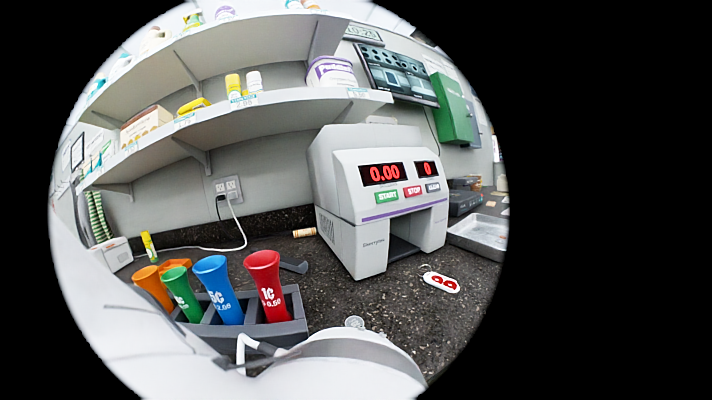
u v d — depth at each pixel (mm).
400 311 124
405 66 350
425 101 386
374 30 349
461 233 197
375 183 183
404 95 388
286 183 547
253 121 362
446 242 203
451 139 417
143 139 265
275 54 386
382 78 375
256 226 557
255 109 299
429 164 177
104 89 207
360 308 155
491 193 307
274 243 459
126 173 396
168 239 563
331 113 369
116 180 408
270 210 565
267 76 460
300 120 405
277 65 448
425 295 126
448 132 421
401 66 352
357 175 186
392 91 386
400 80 371
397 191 176
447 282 120
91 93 212
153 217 560
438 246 192
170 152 398
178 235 560
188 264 365
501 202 204
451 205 288
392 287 168
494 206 212
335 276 239
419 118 486
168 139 310
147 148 304
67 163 448
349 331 71
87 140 447
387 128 210
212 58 340
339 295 191
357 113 368
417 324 96
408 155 187
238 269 329
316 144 290
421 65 337
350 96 257
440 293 114
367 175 184
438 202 175
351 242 207
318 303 186
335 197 249
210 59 341
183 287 138
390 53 339
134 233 574
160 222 566
